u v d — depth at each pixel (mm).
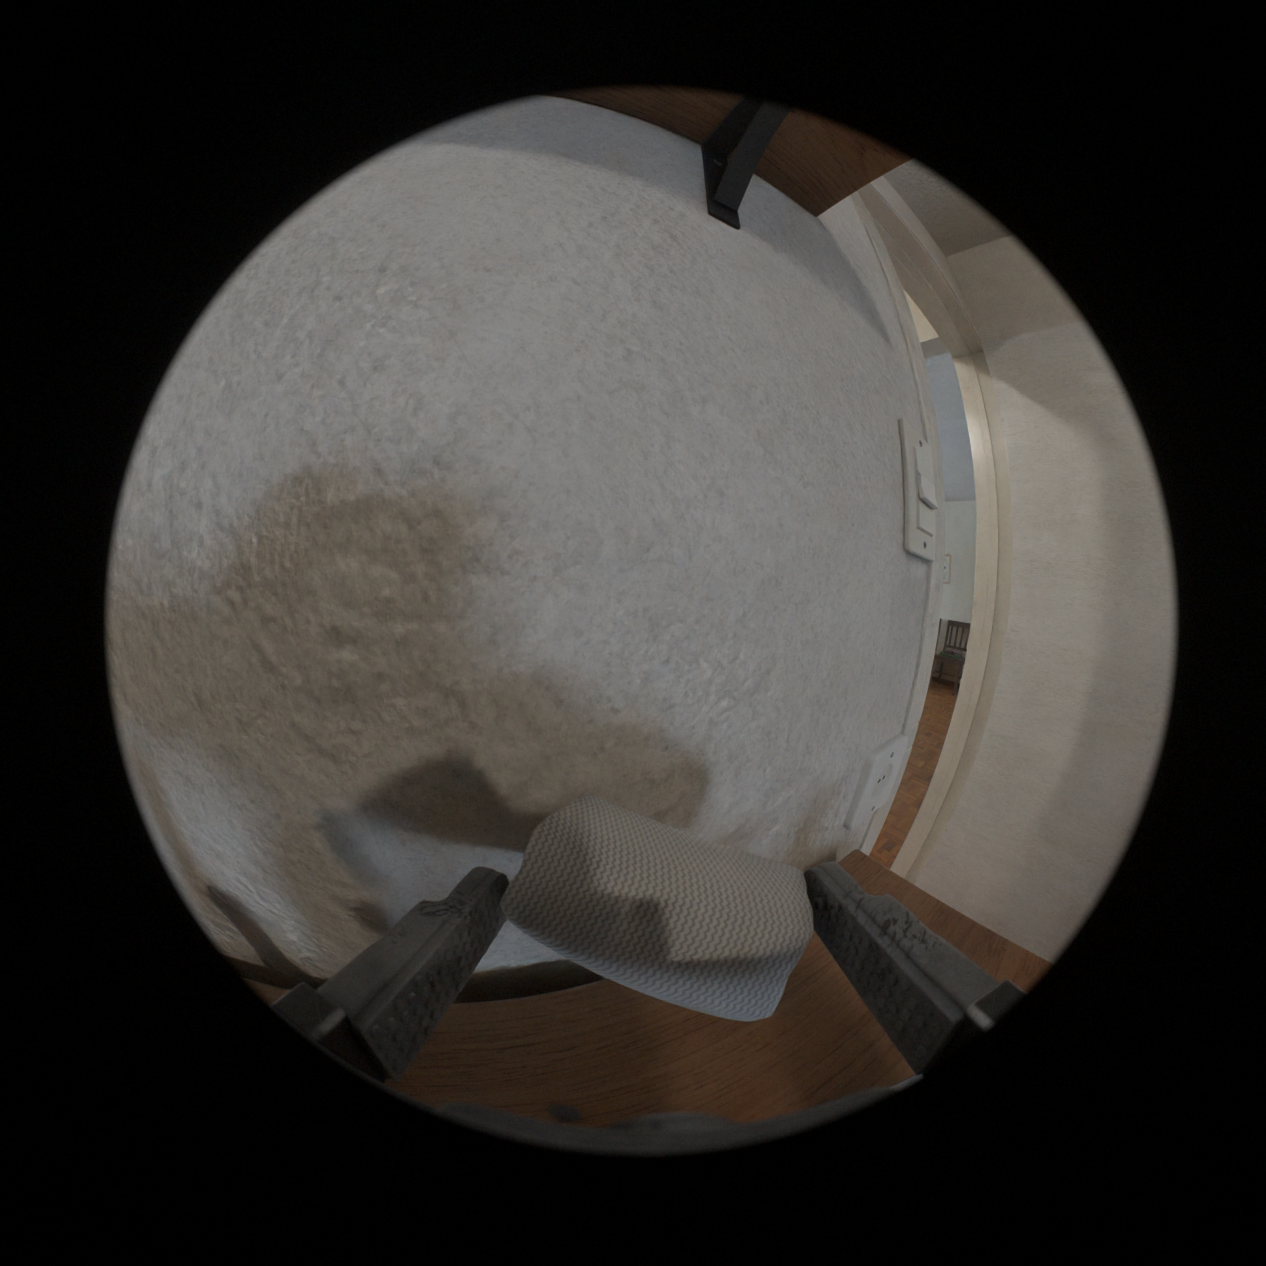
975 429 645
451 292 75
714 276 116
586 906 70
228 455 51
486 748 109
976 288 438
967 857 595
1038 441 435
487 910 69
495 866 115
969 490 2772
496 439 96
